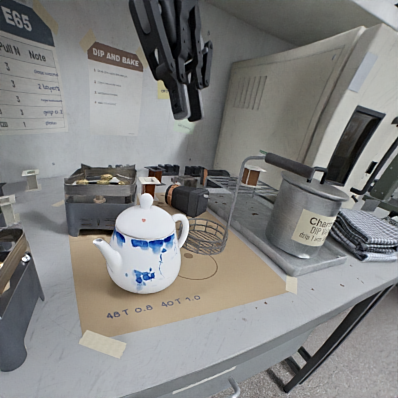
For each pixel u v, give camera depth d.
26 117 0.490
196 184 0.617
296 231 0.379
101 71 0.492
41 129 0.521
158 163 0.734
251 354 0.261
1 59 0.421
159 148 0.699
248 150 0.625
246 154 0.638
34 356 0.208
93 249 0.350
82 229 0.393
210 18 0.510
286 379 1.226
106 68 0.492
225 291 0.312
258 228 0.474
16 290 0.189
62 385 0.192
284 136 0.502
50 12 0.412
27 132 0.511
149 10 0.173
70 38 0.439
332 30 0.536
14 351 0.184
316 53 0.395
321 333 1.521
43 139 0.541
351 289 0.363
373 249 0.438
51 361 0.208
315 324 0.315
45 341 0.223
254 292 0.318
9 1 0.390
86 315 0.254
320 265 0.380
